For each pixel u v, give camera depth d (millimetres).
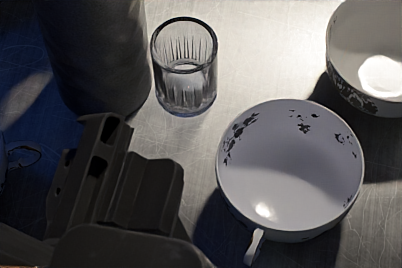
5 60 706
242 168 654
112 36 586
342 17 673
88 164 355
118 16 572
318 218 638
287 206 645
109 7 559
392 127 677
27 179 663
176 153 670
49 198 374
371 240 640
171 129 679
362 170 606
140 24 608
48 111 687
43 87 696
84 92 645
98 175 363
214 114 684
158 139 675
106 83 632
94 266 265
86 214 358
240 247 639
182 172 355
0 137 642
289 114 646
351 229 643
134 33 604
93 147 357
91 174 361
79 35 579
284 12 722
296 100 629
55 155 671
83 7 550
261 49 708
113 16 569
